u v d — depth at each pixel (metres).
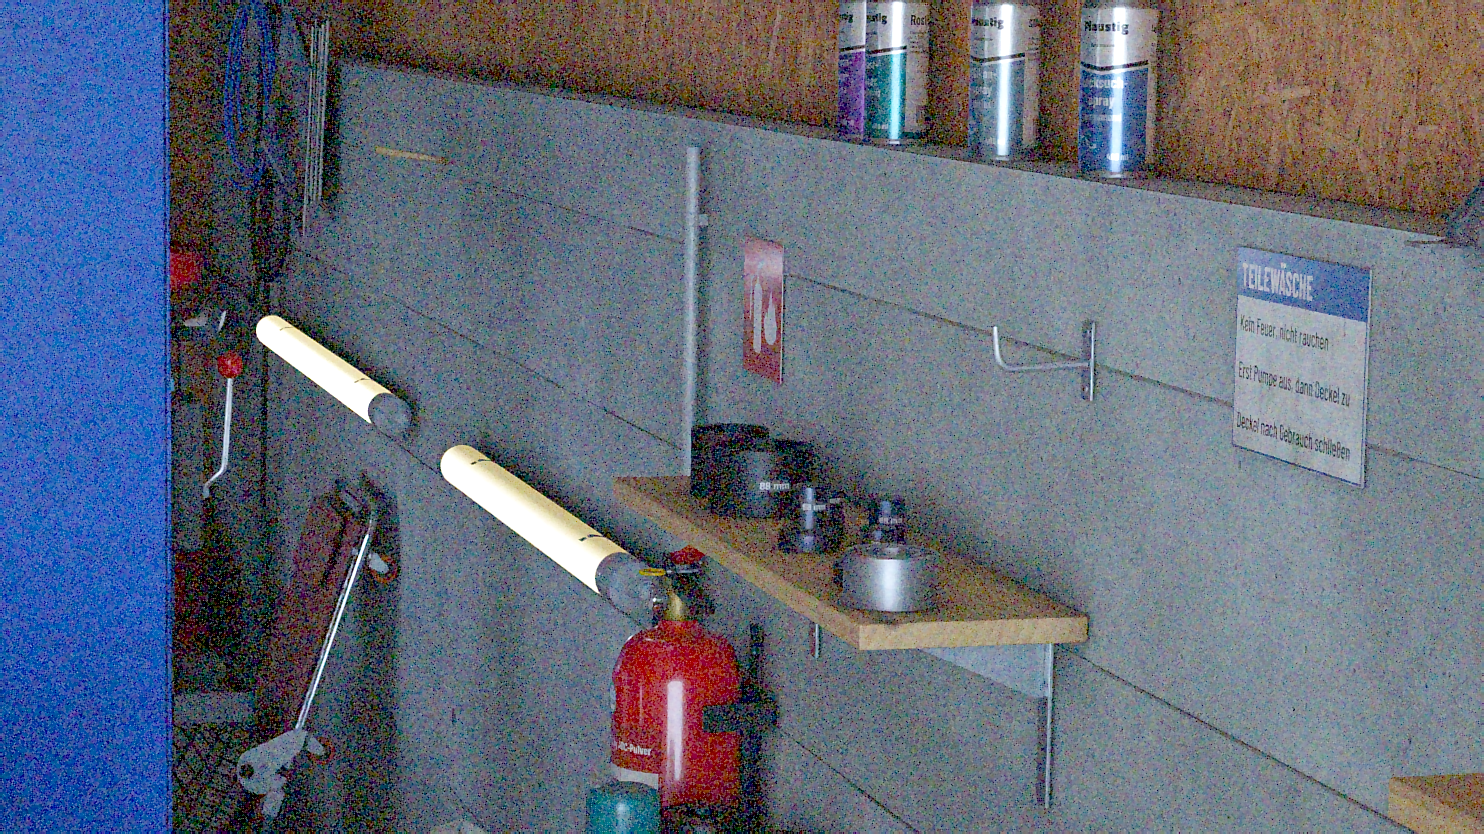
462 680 5.504
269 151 6.973
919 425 3.282
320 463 6.902
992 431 3.085
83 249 4.810
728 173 3.917
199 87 8.502
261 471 7.430
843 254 3.501
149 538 4.885
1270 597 2.516
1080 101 2.911
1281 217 2.482
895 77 3.457
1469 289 2.209
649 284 4.286
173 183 8.514
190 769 5.968
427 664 5.797
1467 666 2.223
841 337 3.517
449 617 5.601
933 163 3.224
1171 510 2.692
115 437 4.855
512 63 5.527
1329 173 2.633
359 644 6.475
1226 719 2.596
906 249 3.306
